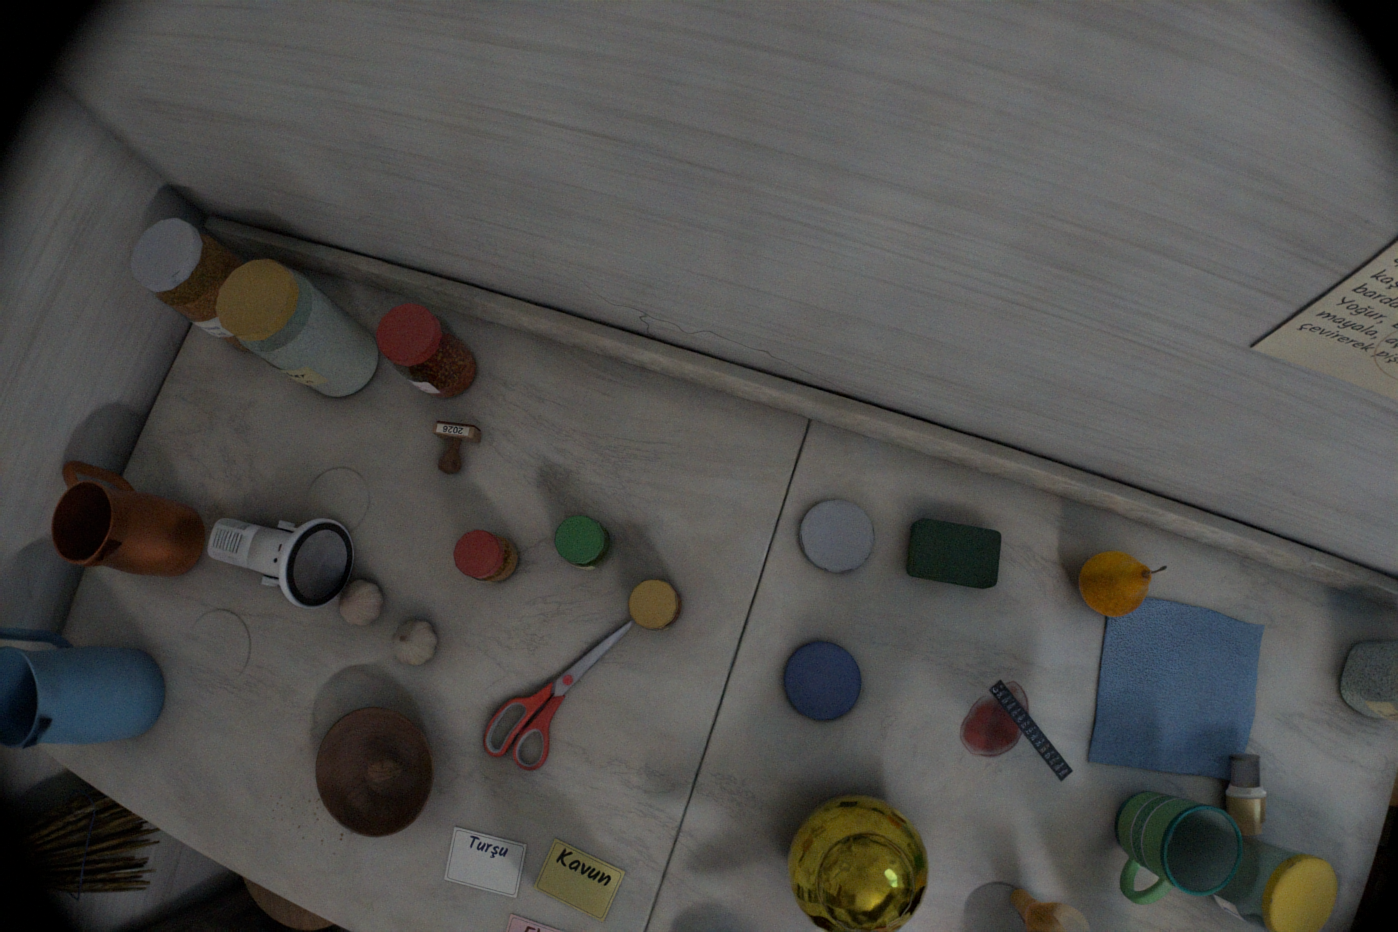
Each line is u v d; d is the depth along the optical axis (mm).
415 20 398
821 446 815
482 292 807
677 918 707
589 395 838
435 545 803
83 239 700
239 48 470
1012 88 317
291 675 774
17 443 689
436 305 868
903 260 490
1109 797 719
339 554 776
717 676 762
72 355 734
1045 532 785
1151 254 391
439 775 746
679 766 742
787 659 763
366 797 732
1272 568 766
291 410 847
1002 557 781
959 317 538
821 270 539
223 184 744
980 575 745
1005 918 695
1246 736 722
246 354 867
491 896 717
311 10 410
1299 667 739
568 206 569
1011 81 313
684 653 768
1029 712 742
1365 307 351
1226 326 426
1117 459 691
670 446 821
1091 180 355
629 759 745
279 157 636
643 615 714
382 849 730
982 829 717
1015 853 710
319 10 408
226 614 792
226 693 771
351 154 591
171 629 790
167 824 738
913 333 587
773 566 786
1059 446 711
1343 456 516
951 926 696
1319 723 724
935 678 754
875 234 471
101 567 810
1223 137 295
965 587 775
